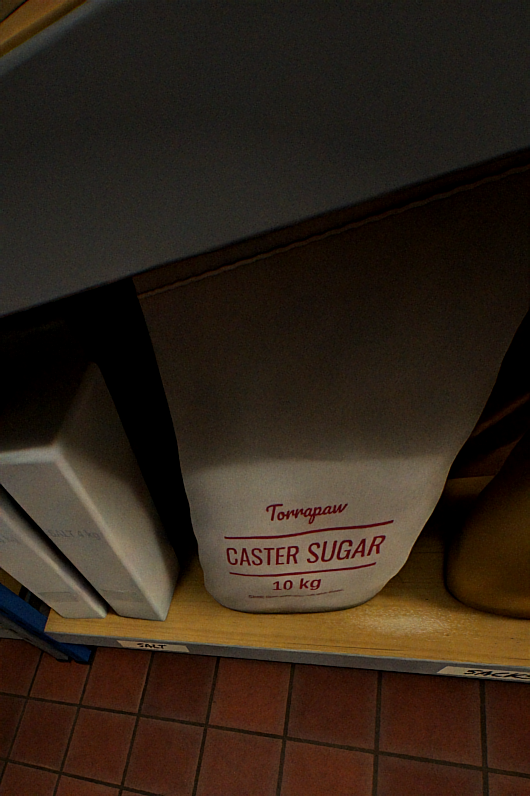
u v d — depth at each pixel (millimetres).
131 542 355
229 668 613
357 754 512
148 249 113
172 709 619
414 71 78
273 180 96
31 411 260
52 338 315
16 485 279
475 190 151
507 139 83
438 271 171
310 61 79
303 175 94
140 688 651
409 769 487
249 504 276
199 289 193
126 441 313
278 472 250
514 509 271
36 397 264
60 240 115
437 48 75
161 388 550
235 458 250
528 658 352
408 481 240
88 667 701
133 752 615
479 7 70
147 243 112
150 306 203
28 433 251
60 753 657
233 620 462
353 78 80
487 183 149
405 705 514
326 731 534
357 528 278
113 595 441
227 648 463
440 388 201
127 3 77
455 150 86
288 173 94
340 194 96
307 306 190
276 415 226
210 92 85
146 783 590
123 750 622
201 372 222
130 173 99
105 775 616
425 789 474
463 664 370
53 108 91
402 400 207
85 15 79
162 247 112
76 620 541
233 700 592
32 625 530
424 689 514
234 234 106
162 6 76
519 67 75
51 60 85
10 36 84
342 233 167
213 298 195
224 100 86
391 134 86
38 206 109
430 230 162
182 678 633
